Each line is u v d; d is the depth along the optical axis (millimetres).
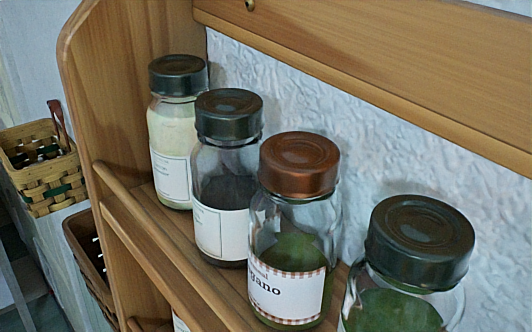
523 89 154
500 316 207
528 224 182
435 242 157
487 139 170
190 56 289
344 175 258
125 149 323
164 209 320
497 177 185
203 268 276
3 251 1668
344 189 262
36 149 837
